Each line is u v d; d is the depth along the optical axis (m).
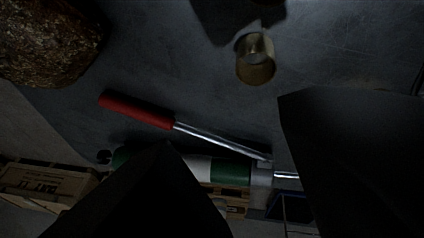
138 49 0.250
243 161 0.368
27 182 2.591
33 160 2.866
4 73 0.193
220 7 0.201
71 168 2.873
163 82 0.285
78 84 0.313
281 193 2.100
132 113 0.306
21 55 0.182
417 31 0.189
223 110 0.310
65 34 0.186
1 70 0.188
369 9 0.183
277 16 0.199
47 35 0.179
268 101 0.283
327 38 0.208
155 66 0.266
